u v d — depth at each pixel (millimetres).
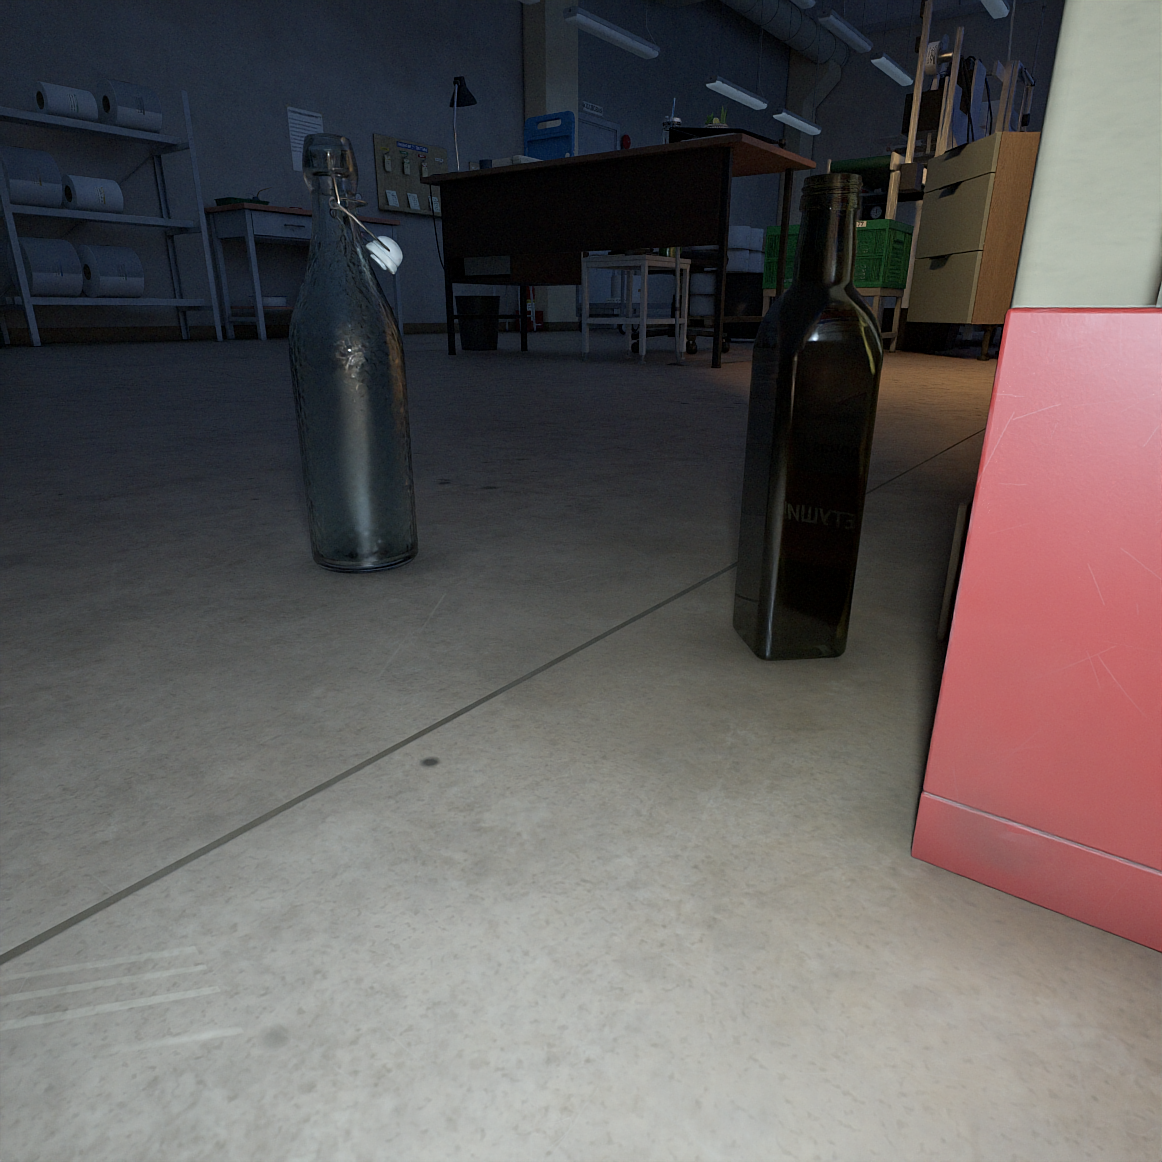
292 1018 231
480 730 390
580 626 519
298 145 5748
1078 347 225
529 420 1491
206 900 277
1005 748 268
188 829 315
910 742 380
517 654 476
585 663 464
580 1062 218
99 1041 223
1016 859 276
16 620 525
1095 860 260
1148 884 252
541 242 3175
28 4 4342
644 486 933
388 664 462
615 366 2950
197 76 5108
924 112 4353
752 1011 234
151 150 4980
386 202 6434
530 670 455
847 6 10851
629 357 3484
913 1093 209
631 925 266
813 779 350
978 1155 194
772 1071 215
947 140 4277
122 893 279
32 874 289
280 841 308
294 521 773
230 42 5228
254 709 409
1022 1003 237
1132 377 220
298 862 296
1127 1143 197
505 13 7046
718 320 2821
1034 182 416
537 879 288
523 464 1064
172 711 407
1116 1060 219
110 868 293
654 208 2841
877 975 247
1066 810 261
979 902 277
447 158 6856
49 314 4718
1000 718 266
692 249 10006
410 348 4280
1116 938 262
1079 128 394
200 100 5152
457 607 551
